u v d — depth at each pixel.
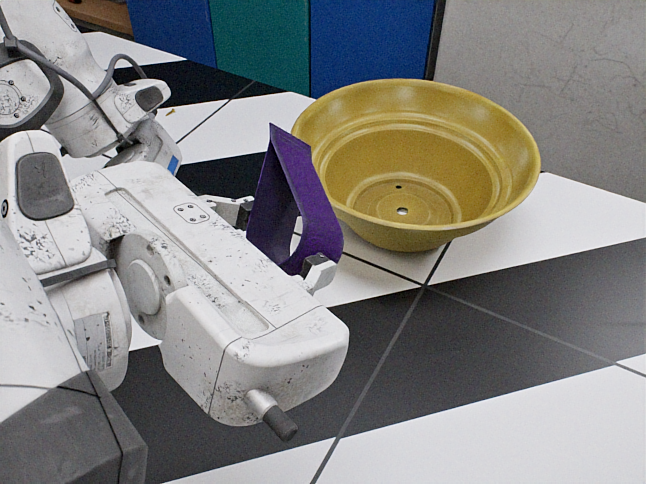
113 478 0.137
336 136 0.844
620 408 0.637
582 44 0.990
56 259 0.254
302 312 0.311
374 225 0.671
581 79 1.028
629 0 0.915
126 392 0.643
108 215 0.335
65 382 0.144
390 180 0.892
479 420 0.625
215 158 0.939
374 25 1.297
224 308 0.301
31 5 0.554
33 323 0.152
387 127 0.877
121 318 0.265
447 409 0.633
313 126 0.815
